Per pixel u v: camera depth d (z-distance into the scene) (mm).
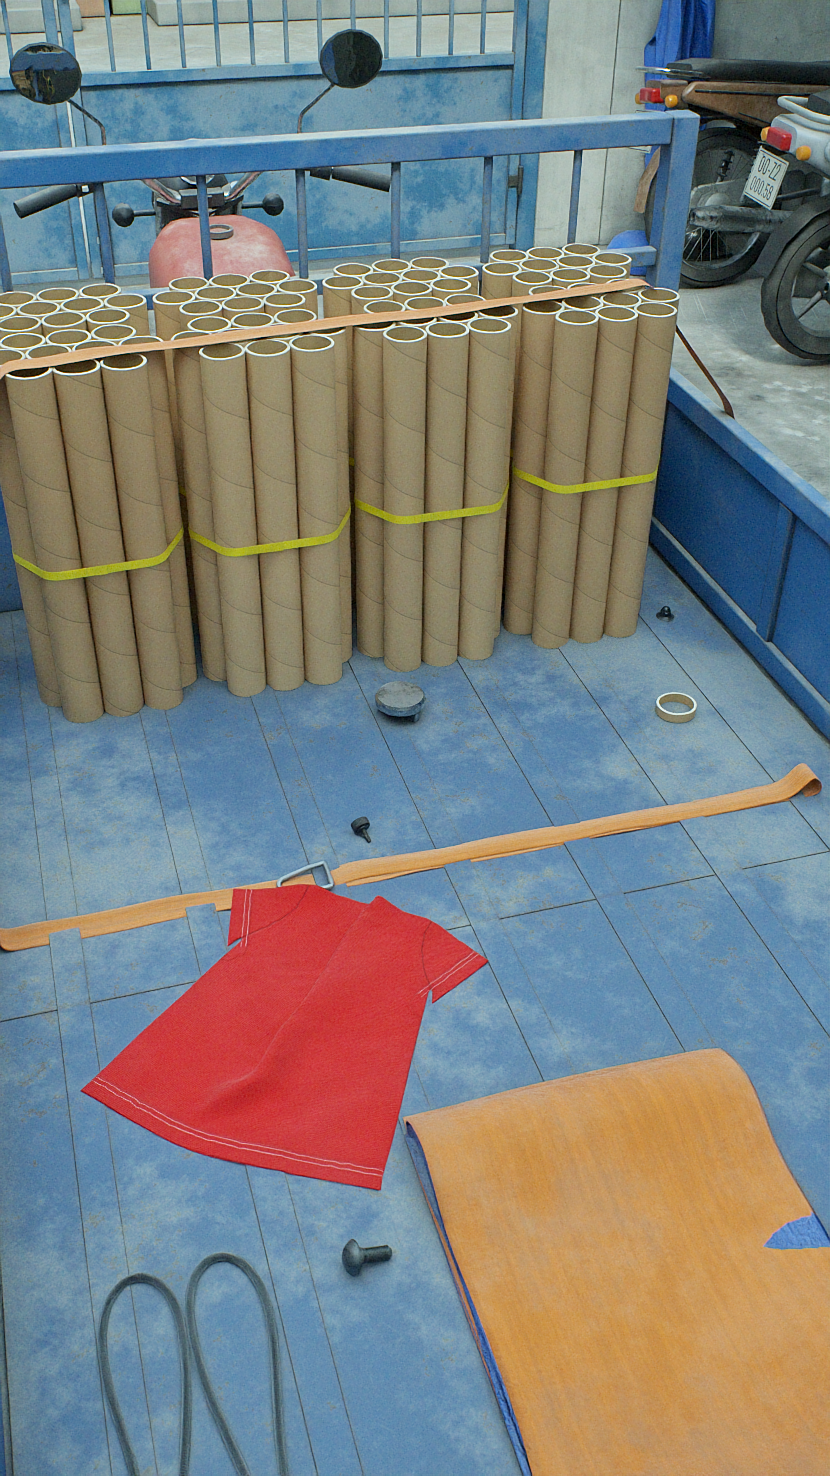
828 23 5454
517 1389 1151
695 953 1581
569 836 1740
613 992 1531
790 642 1988
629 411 1913
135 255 5183
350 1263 1236
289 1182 1329
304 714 1953
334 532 1873
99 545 1779
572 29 5184
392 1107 1397
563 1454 1107
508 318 1813
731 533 2105
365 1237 1281
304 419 1765
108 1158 1346
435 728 1929
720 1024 1495
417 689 1942
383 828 1754
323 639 1965
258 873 1683
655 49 5263
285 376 1724
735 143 5060
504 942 1590
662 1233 1273
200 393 1751
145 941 1588
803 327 4561
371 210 5340
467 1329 1209
